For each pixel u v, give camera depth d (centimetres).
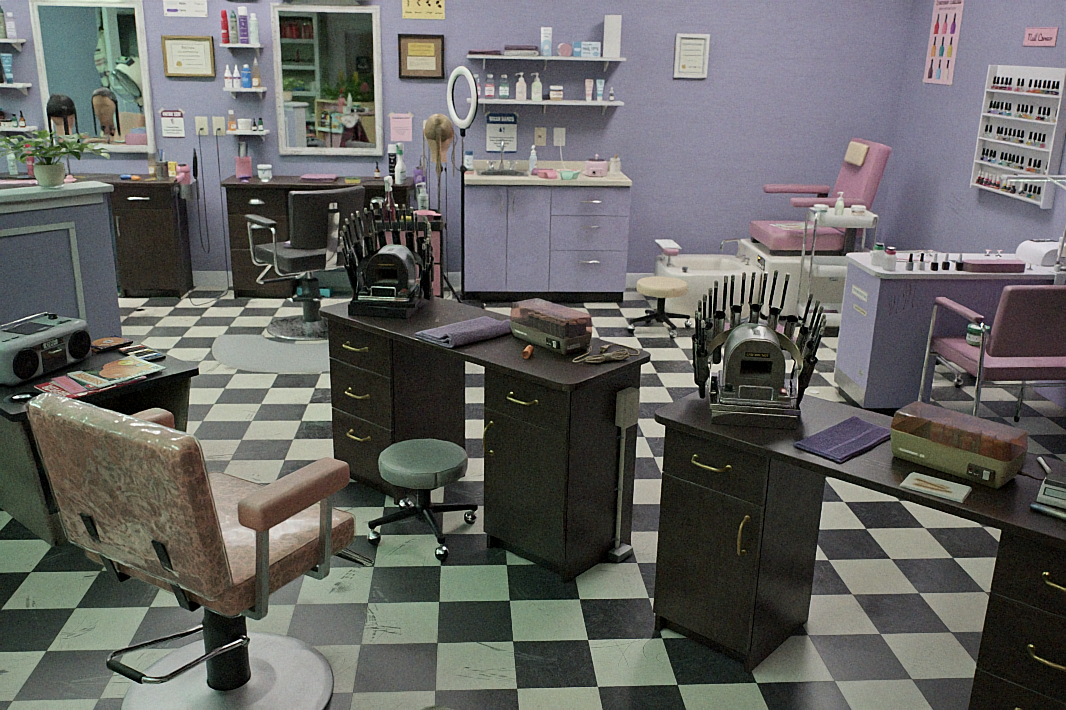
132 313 656.1
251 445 450.1
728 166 730.5
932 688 289.6
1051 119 535.5
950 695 286.7
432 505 369.4
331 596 330.4
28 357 358.3
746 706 280.0
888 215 742.9
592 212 682.4
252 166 708.0
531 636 310.7
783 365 283.3
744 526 281.3
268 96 693.9
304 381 534.6
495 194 674.2
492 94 691.0
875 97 722.0
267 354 574.7
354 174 714.5
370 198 680.2
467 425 478.7
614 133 717.6
